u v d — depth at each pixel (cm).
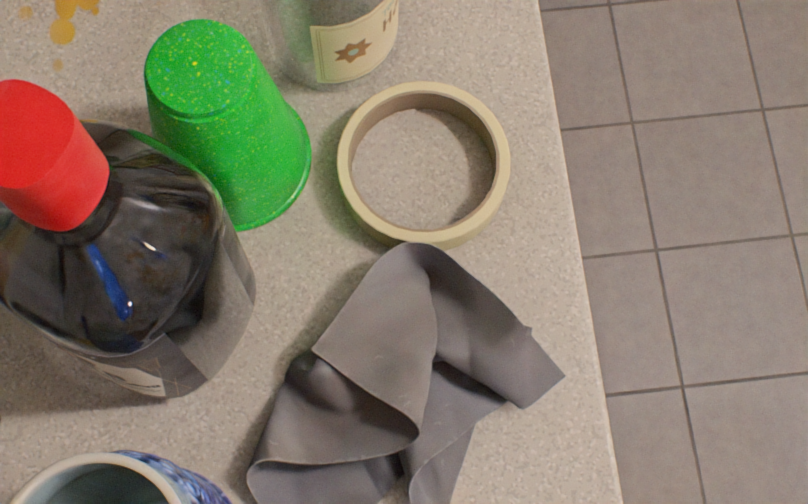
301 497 50.1
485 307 50.5
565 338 52.5
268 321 52.6
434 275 52.7
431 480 50.3
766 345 144.6
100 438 50.9
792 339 144.9
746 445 140.7
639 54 157.0
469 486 50.4
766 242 148.8
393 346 49.8
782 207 150.4
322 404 50.5
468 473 50.6
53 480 37.8
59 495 40.9
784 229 149.4
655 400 142.3
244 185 50.2
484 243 53.9
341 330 49.9
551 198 54.6
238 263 45.2
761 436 141.1
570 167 151.7
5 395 51.4
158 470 38.6
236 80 44.8
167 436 50.9
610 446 51.1
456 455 50.7
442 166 55.1
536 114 56.0
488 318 50.4
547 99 56.2
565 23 158.3
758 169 152.0
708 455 140.3
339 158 53.0
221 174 48.8
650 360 143.8
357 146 55.2
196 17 57.4
